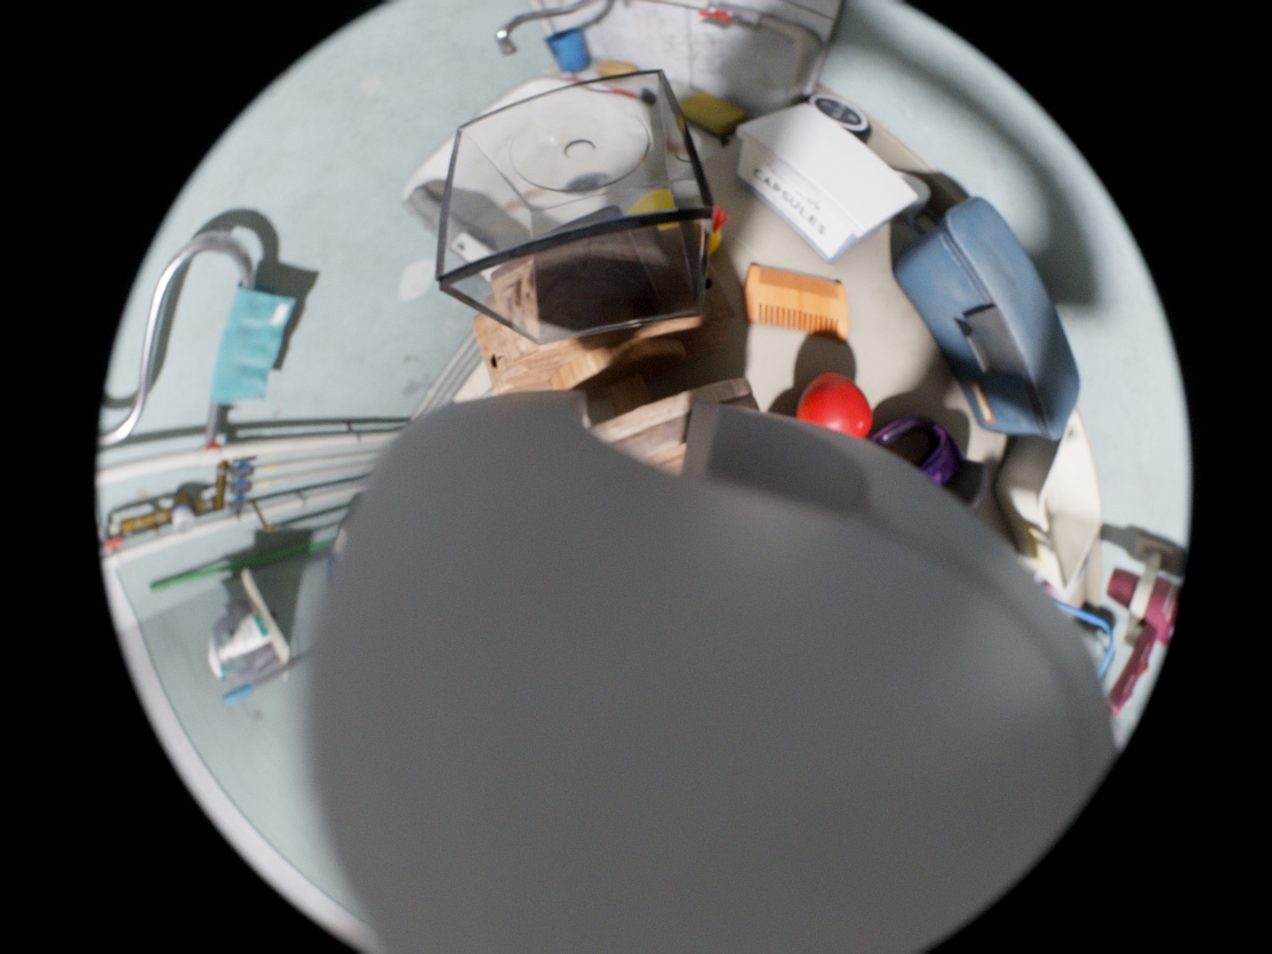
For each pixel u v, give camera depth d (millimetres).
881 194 163
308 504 733
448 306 811
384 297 589
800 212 220
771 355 274
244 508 462
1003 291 128
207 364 224
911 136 147
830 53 102
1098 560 184
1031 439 209
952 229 131
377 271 511
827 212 193
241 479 408
